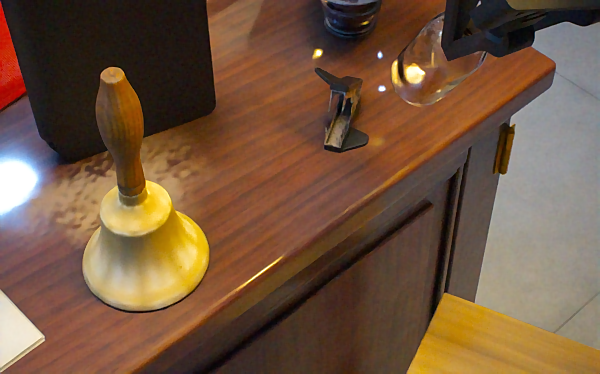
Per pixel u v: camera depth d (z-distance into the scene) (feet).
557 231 5.552
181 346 2.076
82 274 2.158
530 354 2.608
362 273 2.677
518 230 5.562
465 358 2.604
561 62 6.439
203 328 2.095
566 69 6.396
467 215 2.915
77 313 2.093
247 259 2.175
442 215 2.861
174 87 2.348
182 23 2.231
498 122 2.515
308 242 2.209
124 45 2.197
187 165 2.357
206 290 2.125
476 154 2.720
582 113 6.139
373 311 2.868
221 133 2.422
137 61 2.245
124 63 2.231
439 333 2.655
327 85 2.523
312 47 2.617
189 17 2.229
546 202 5.688
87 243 2.213
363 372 3.077
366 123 2.434
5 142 2.417
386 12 2.702
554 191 5.740
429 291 3.118
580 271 5.374
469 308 2.704
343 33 2.627
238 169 2.345
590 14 1.773
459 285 3.189
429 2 2.726
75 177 2.340
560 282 5.330
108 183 2.323
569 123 6.086
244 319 2.360
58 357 2.025
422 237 2.811
